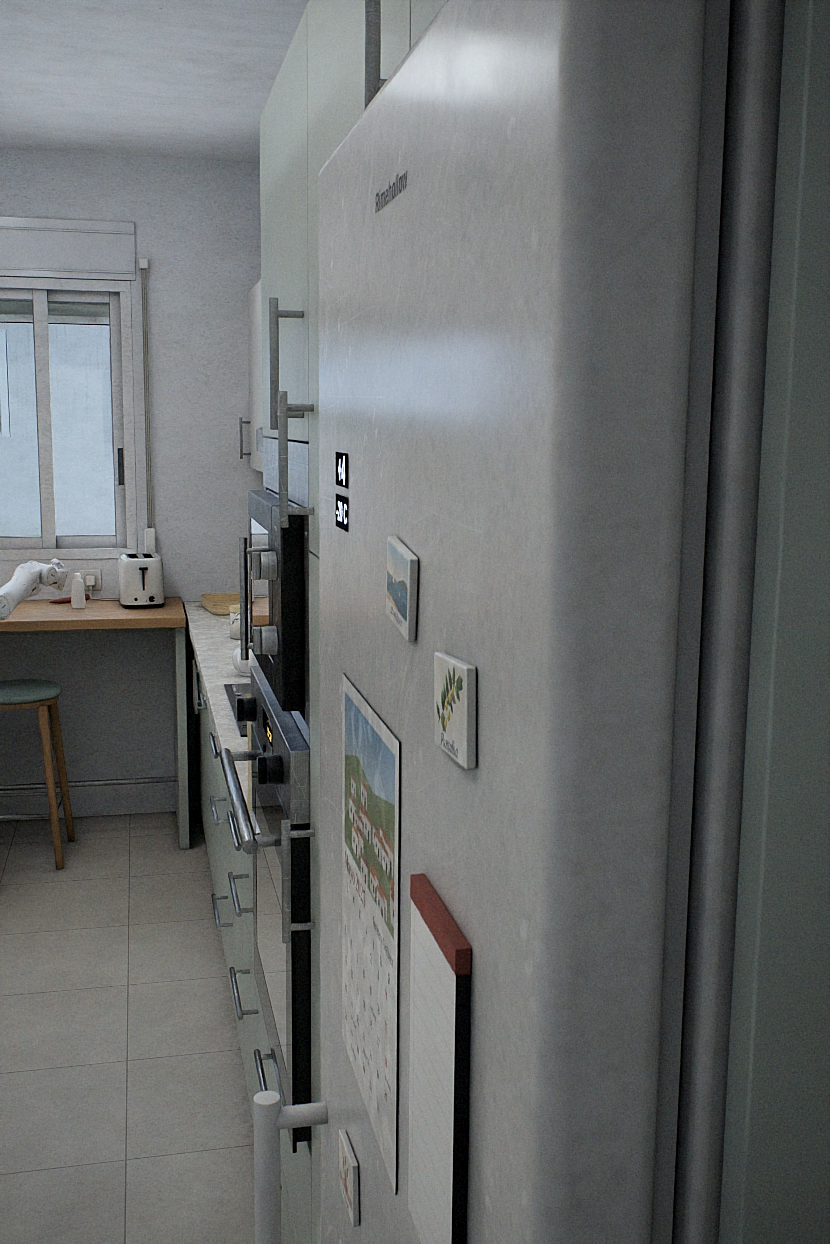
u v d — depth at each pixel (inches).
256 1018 102.89
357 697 33.00
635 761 17.99
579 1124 18.74
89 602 195.61
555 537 17.43
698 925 18.92
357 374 32.11
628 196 16.64
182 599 203.48
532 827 18.57
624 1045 18.70
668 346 17.10
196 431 199.74
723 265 17.57
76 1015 137.21
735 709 18.22
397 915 28.47
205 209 194.68
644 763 18.03
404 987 28.19
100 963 150.33
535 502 18.03
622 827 18.11
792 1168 18.71
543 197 17.34
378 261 29.00
